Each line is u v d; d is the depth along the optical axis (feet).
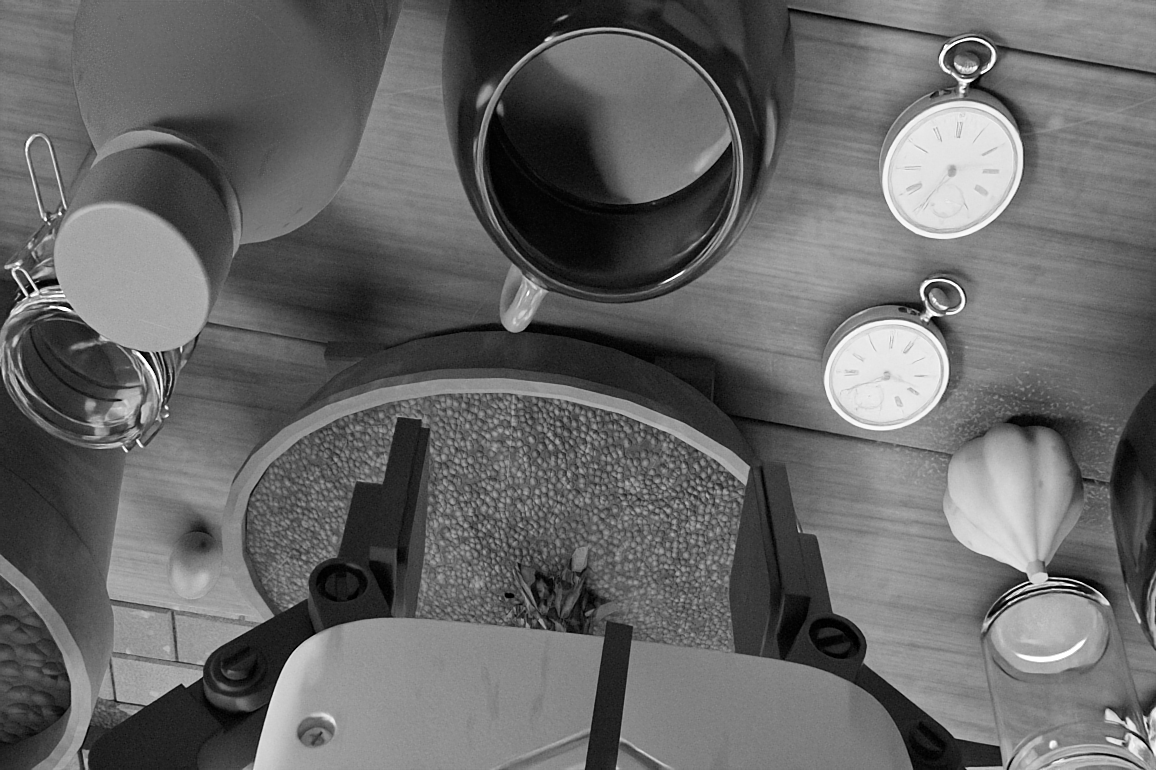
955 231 1.494
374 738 0.604
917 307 1.600
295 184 0.974
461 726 0.612
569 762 0.601
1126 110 1.431
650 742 0.617
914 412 1.650
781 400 1.700
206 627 5.944
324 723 0.617
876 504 1.792
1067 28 1.383
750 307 1.619
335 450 1.593
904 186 1.468
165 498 1.893
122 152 0.858
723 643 1.745
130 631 5.993
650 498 1.583
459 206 1.568
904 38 1.403
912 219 1.492
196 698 0.715
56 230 1.315
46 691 1.576
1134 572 1.483
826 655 0.752
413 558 0.823
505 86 1.231
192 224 0.843
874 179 1.503
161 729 0.689
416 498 0.814
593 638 0.668
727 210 1.291
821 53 1.419
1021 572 1.844
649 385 1.576
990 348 1.627
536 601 1.617
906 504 1.788
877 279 1.581
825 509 1.805
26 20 1.471
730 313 1.627
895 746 0.644
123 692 6.260
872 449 1.736
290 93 0.941
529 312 1.392
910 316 1.574
